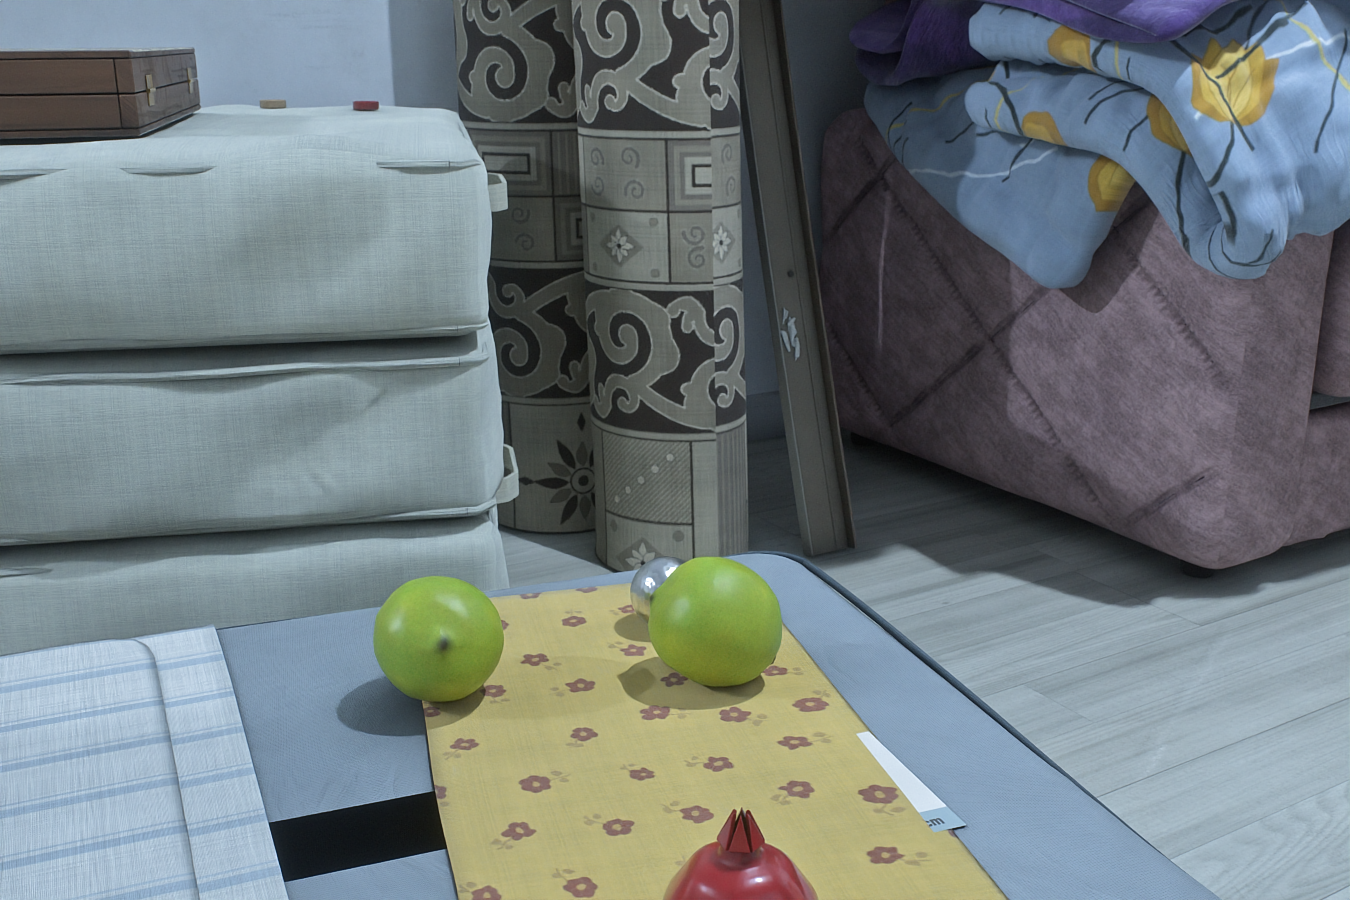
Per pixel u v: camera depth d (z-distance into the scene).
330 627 0.798
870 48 1.797
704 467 1.603
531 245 1.695
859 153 1.991
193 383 0.956
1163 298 1.560
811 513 1.716
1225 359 1.497
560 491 1.785
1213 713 1.317
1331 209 1.323
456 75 1.826
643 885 0.550
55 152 0.915
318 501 0.986
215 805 0.608
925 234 1.892
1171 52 1.336
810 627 0.795
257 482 0.980
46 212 0.894
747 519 1.715
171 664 0.747
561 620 0.800
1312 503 1.651
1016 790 0.622
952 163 1.701
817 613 0.815
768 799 0.612
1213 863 1.078
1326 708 1.326
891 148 1.821
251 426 0.966
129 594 0.980
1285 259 1.470
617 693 0.712
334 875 0.560
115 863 0.561
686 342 1.562
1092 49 1.404
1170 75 1.324
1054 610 1.557
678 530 1.622
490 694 0.710
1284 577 1.650
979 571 1.672
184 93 1.235
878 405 2.051
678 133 1.499
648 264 1.543
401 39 1.776
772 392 2.230
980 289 1.808
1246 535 1.557
